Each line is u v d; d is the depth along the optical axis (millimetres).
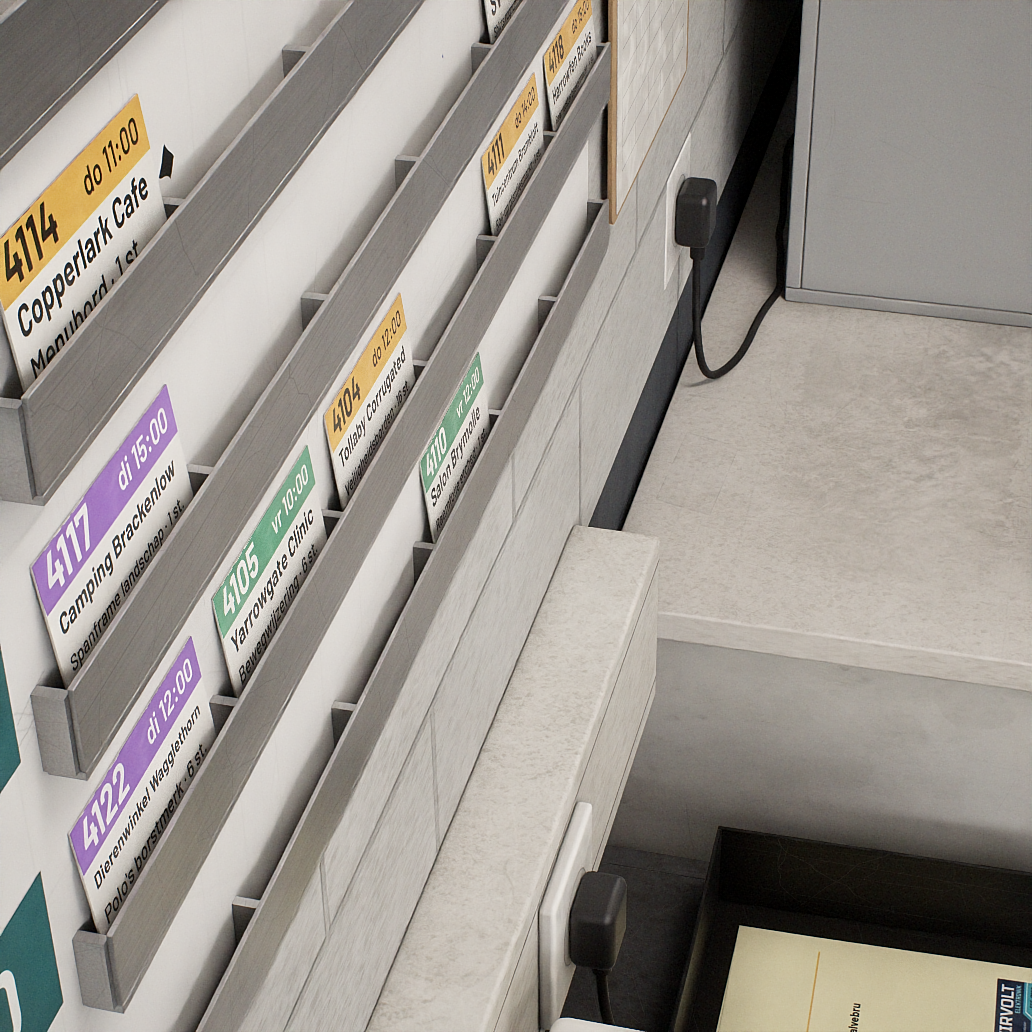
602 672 1236
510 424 1044
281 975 890
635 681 1322
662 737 1495
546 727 1199
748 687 1454
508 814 1143
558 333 1122
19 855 597
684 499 1533
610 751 1267
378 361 854
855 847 1418
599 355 1367
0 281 537
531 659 1246
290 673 767
